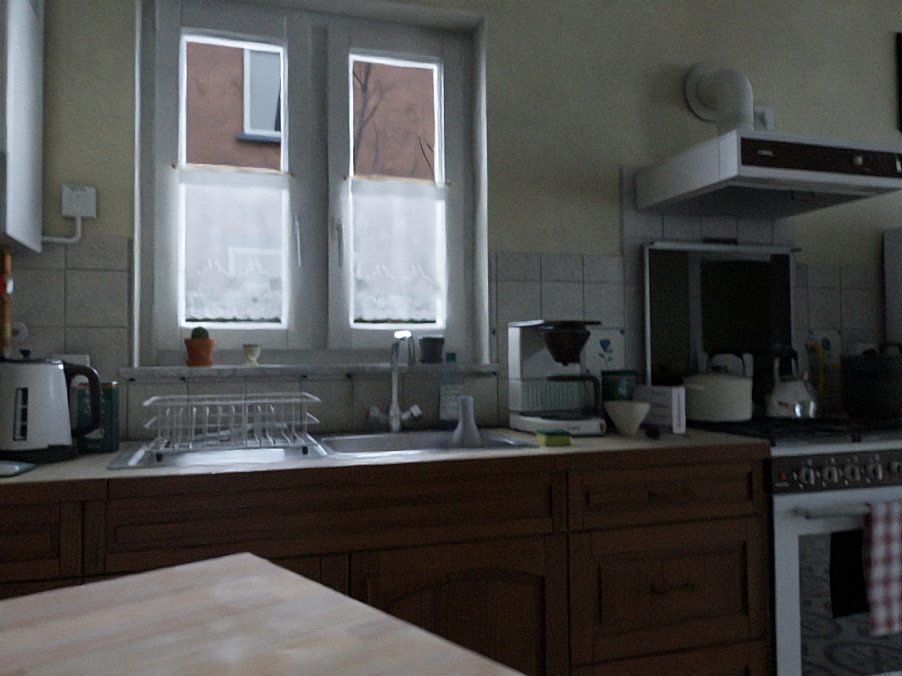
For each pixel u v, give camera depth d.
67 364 1.824
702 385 2.189
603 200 2.383
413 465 1.524
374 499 1.536
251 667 0.474
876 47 2.763
